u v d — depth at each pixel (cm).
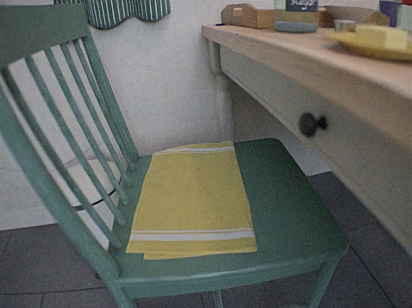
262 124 108.2
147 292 42.2
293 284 80.2
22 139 24.6
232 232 45.7
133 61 84.5
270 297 77.2
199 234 46.0
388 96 16.2
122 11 70.4
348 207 107.7
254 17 54.7
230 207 51.1
